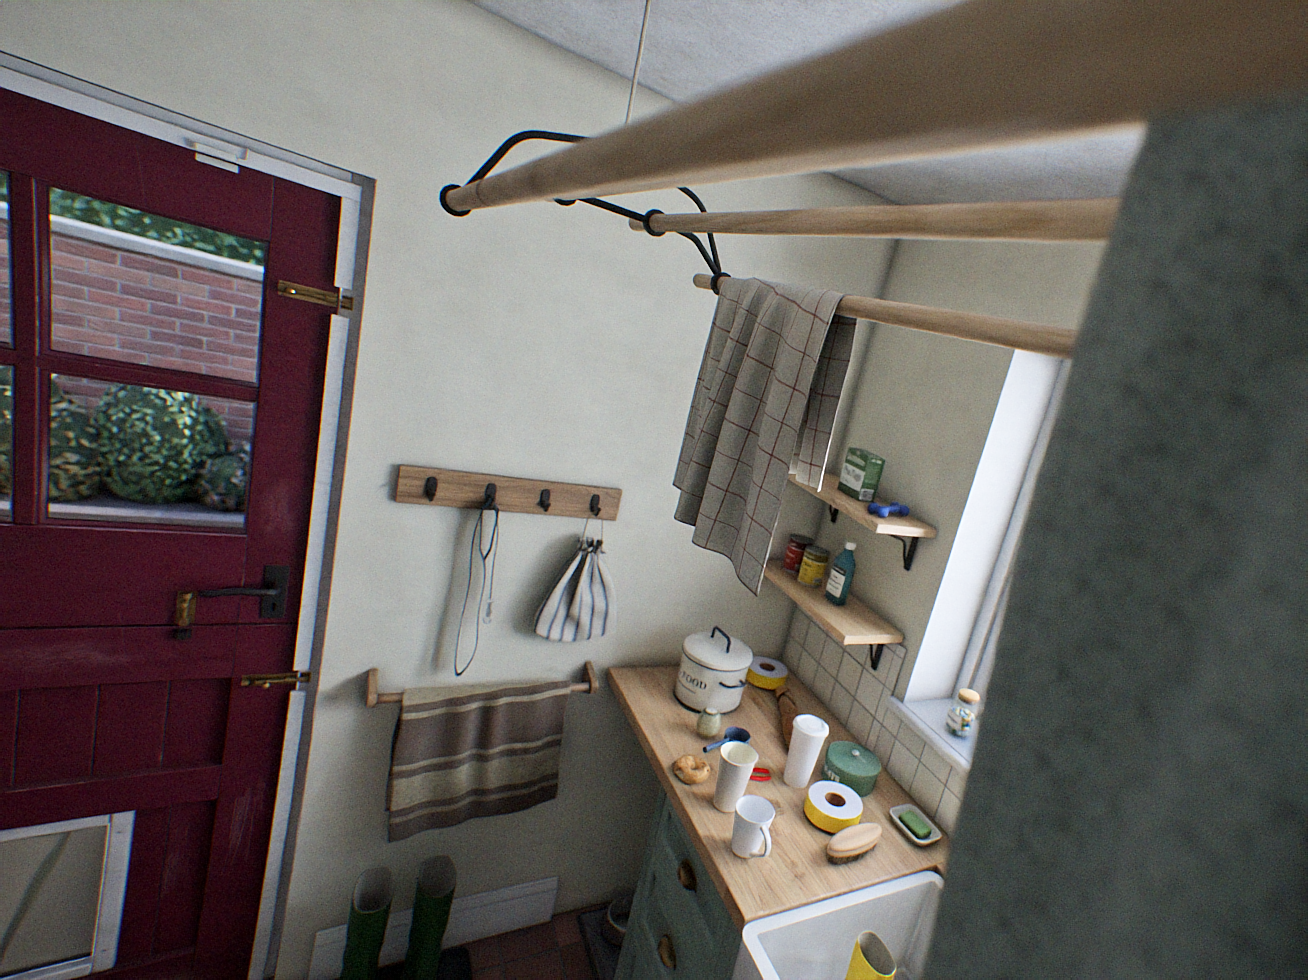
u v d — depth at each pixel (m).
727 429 0.937
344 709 1.709
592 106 1.578
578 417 1.783
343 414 1.548
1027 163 1.416
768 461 0.885
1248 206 0.182
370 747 1.771
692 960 1.525
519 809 1.944
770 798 1.666
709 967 1.462
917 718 1.833
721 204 1.802
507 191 0.499
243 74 1.283
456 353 1.591
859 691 2.044
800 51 1.181
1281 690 0.148
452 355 1.588
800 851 1.522
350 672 1.689
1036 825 0.227
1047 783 0.225
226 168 1.327
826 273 2.028
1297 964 0.152
